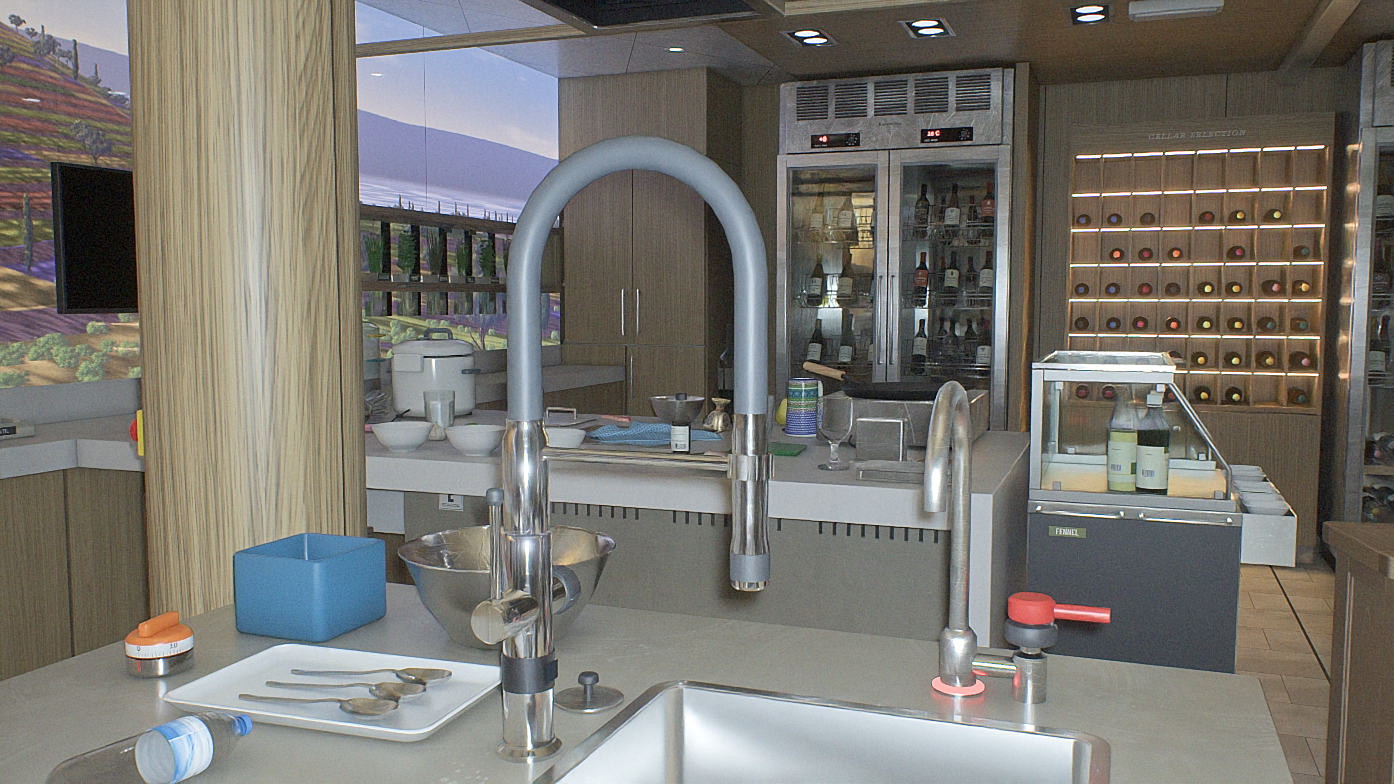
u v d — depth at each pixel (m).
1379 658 2.346
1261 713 1.112
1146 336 6.038
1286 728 3.443
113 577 3.273
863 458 2.670
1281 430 5.521
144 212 1.558
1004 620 2.541
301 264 1.574
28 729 1.068
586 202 6.515
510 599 0.963
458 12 5.021
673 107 6.280
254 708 1.107
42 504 3.051
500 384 5.225
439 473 2.707
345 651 1.252
